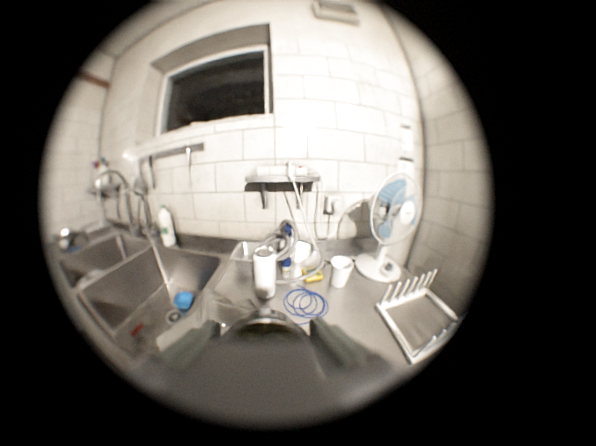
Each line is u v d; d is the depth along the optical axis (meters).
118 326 0.265
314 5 0.317
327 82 0.481
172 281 0.671
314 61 0.462
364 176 0.546
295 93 0.514
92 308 0.190
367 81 0.444
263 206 0.624
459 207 0.266
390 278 0.326
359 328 0.210
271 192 0.611
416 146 0.466
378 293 0.299
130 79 0.564
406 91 0.407
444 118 0.276
